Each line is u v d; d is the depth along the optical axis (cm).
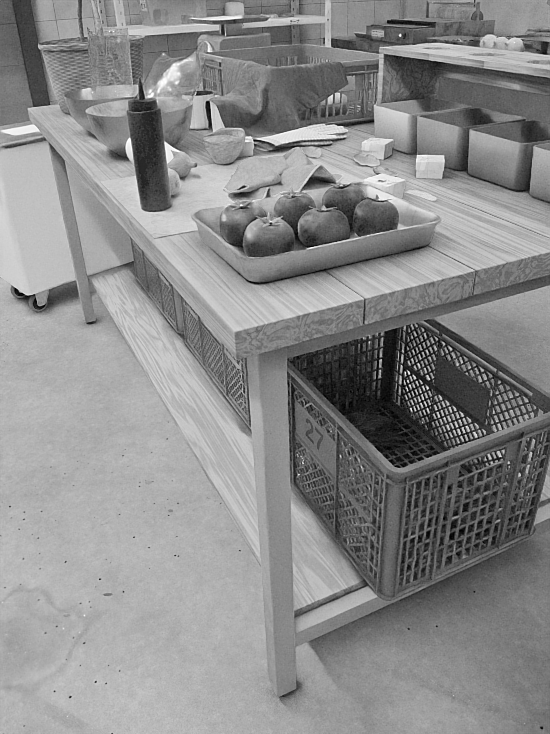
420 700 116.2
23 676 122.9
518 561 142.9
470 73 137.4
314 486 128.7
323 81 155.0
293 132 149.8
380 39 346.8
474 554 118.1
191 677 121.8
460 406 136.0
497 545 120.2
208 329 168.9
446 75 144.2
